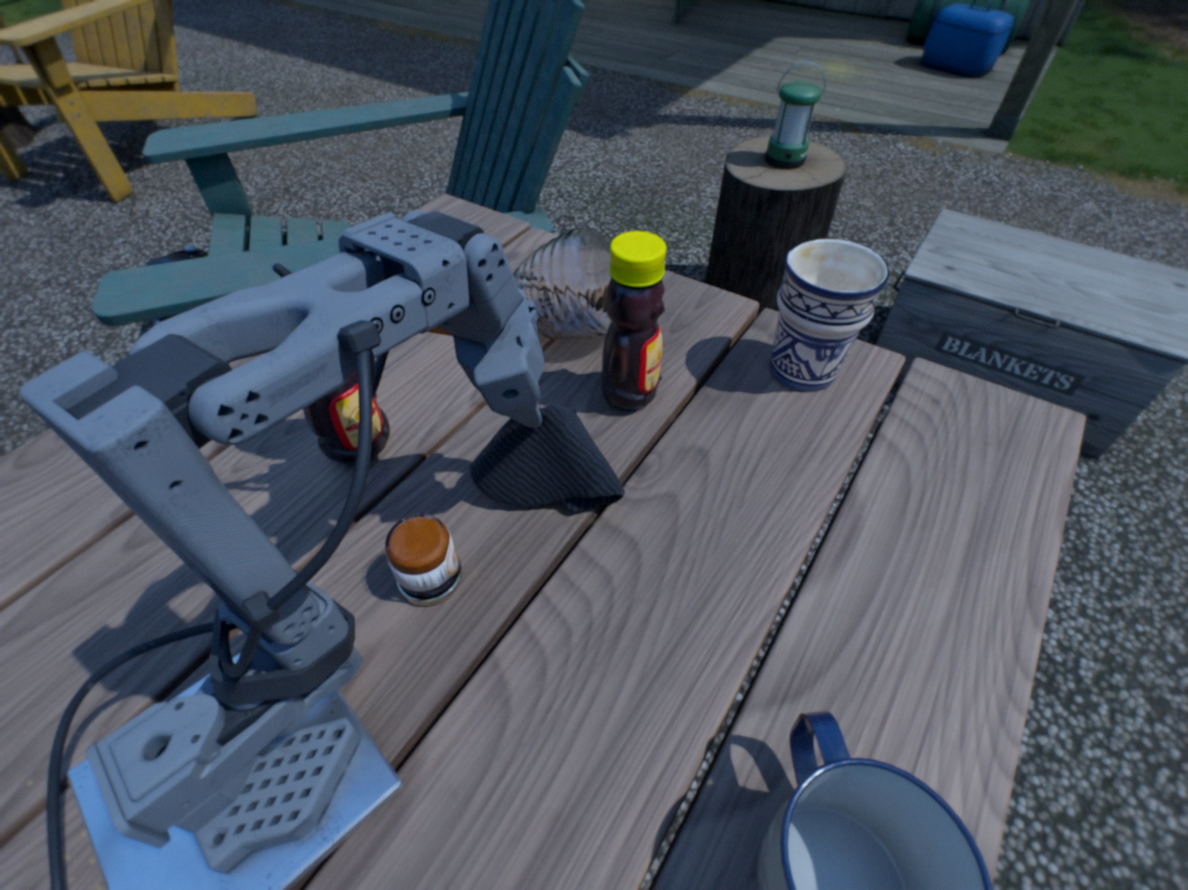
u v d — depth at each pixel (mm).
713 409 559
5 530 481
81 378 204
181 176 2537
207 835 319
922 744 370
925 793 286
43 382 203
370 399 233
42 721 387
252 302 248
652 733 377
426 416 558
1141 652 1173
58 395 199
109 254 2151
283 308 253
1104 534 1347
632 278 456
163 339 224
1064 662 1163
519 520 481
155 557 464
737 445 530
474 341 364
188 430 214
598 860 335
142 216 2324
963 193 2354
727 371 592
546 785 359
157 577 453
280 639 278
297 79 3259
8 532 480
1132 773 1037
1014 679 395
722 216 1666
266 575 253
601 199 2361
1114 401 1381
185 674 410
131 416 192
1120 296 1387
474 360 358
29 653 416
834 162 1605
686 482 504
